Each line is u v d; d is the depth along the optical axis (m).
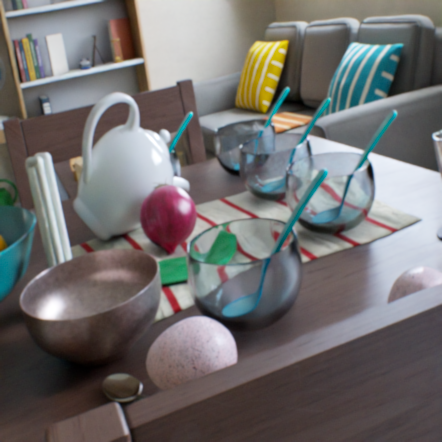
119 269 0.648
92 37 3.613
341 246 0.723
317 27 3.180
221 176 1.097
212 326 0.483
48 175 0.655
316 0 3.633
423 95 2.324
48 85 3.672
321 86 3.121
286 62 3.477
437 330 0.298
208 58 4.049
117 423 0.241
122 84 3.844
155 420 0.249
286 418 0.277
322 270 0.675
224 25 4.042
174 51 3.949
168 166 0.855
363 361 0.285
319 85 3.139
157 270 0.598
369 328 0.284
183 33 3.946
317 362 0.274
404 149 2.299
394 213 0.791
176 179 0.935
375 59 2.506
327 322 0.572
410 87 2.509
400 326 0.287
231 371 0.270
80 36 3.682
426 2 2.751
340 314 0.581
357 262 0.679
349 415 0.293
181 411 0.252
